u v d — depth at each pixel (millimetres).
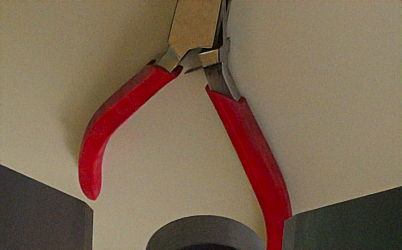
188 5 228
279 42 229
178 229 67
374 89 223
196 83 253
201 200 283
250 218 276
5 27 280
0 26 281
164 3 241
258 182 254
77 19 261
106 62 266
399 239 104
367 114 229
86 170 291
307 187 256
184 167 278
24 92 295
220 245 61
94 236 325
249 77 242
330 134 240
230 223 67
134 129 278
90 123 277
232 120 245
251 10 228
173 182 285
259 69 238
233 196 274
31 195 118
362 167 241
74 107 287
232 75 244
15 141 314
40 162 314
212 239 62
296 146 248
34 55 281
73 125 292
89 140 281
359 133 234
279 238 265
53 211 129
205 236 63
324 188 253
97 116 273
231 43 238
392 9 207
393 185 239
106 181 302
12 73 292
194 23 230
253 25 230
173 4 239
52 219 129
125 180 296
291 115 242
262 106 246
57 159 308
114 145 288
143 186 293
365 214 115
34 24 272
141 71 253
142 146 281
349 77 225
